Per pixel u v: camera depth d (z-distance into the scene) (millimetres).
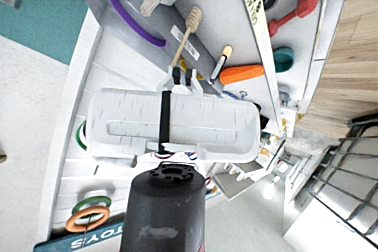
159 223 57
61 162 298
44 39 223
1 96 215
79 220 428
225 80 227
